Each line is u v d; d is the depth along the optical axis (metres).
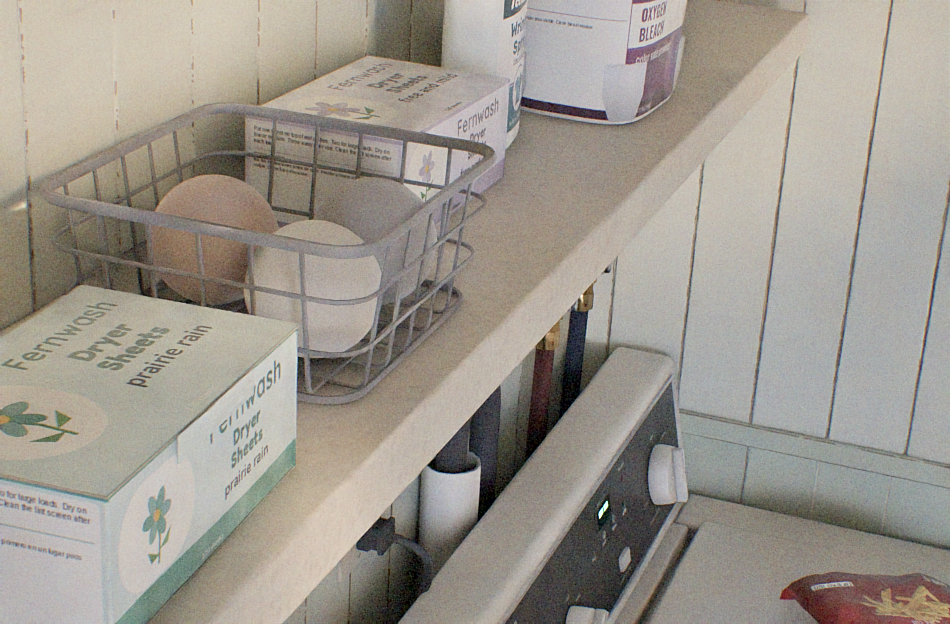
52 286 0.975
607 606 1.747
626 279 1.998
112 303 0.788
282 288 0.866
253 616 0.721
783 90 1.856
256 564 0.724
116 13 0.985
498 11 1.220
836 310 1.921
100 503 0.627
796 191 1.890
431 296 0.944
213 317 0.779
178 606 0.691
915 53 1.793
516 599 1.511
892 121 1.826
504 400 1.855
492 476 1.709
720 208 1.927
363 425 0.849
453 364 0.922
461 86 1.167
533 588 1.549
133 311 0.781
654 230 1.964
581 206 1.173
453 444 1.596
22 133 0.920
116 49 0.993
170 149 1.073
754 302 1.952
